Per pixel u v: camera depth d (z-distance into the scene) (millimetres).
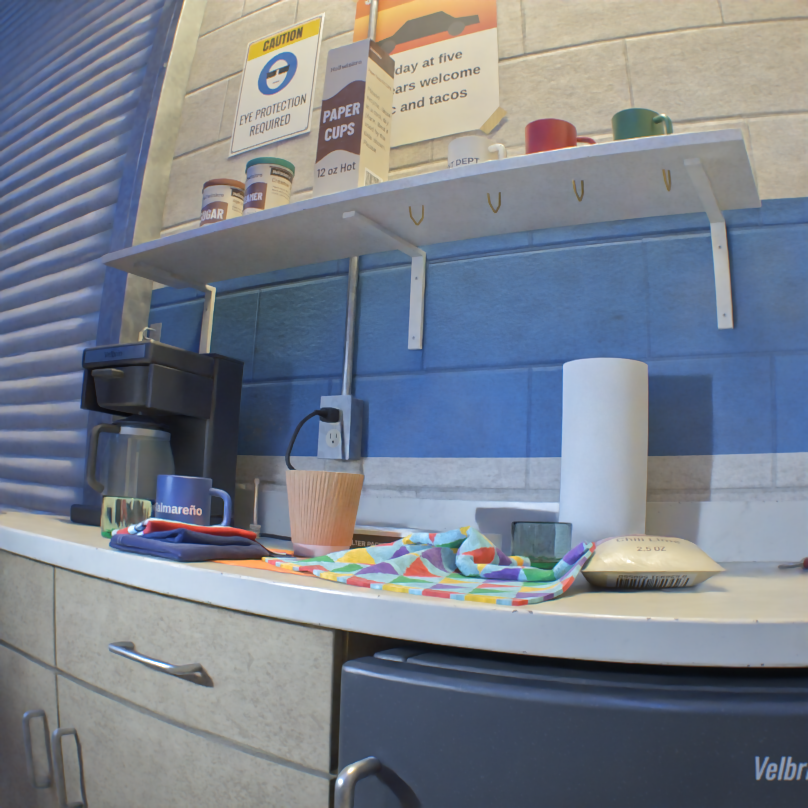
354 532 1046
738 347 1051
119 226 1777
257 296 1585
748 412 1029
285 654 684
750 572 809
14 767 942
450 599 593
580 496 983
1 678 973
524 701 516
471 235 1271
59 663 885
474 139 1136
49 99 2252
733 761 424
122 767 795
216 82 1805
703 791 430
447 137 1389
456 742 538
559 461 1183
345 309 1454
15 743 942
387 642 728
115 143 1918
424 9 1471
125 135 1900
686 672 548
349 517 966
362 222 1209
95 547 816
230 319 1619
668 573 643
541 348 1228
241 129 1707
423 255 1364
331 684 653
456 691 546
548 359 1219
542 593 602
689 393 1085
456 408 1296
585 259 1207
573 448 1004
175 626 768
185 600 765
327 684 654
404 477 1329
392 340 1386
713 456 1050
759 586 647
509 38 1347
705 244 1099
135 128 1828
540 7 1319
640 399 996
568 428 1020
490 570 732
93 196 1927
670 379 1104
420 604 582
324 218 1223
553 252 1240
